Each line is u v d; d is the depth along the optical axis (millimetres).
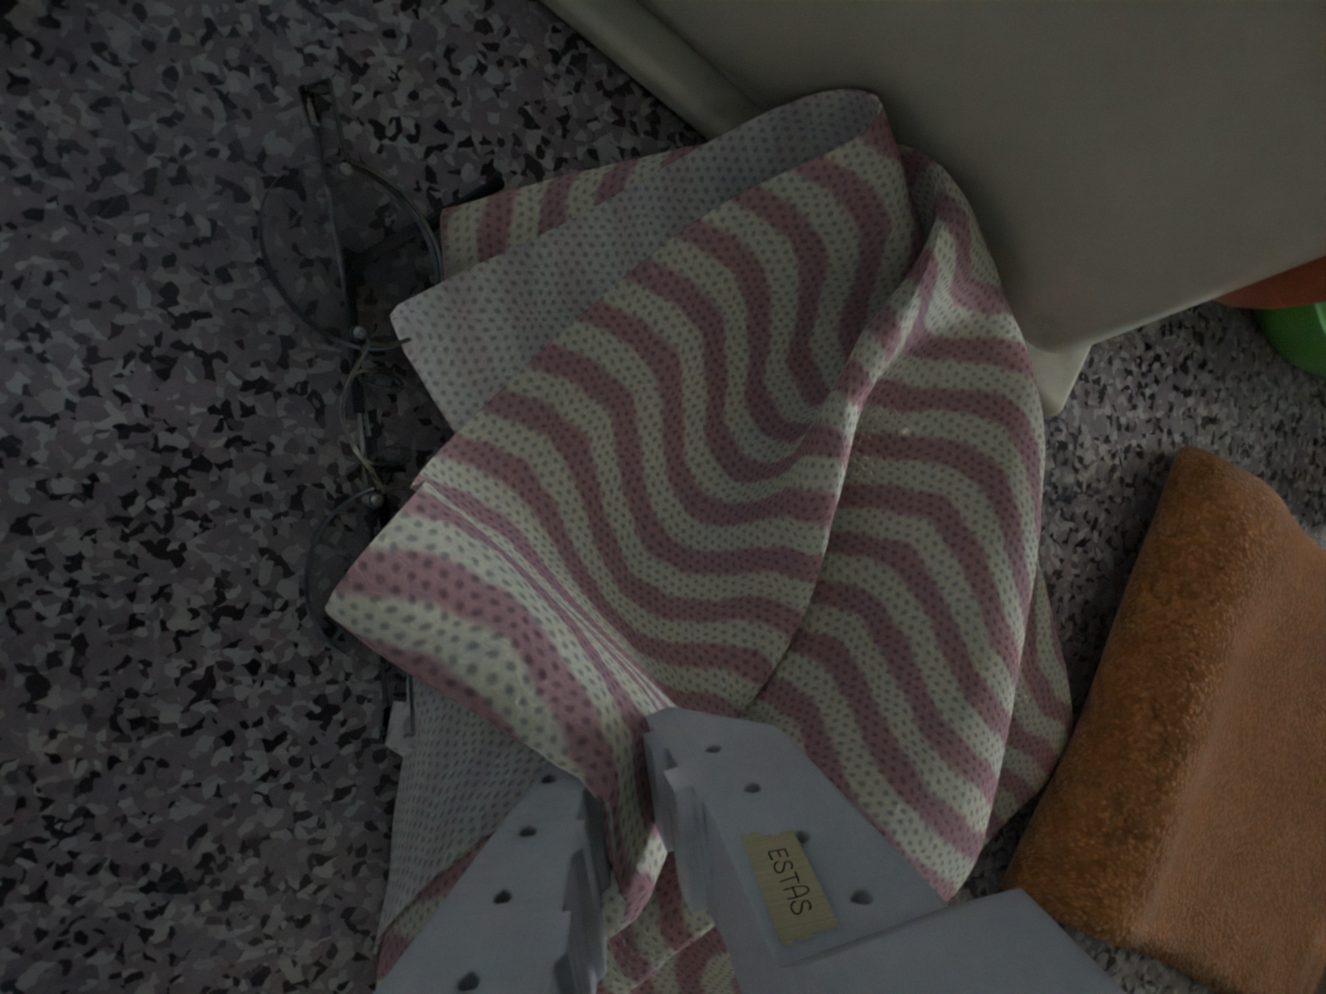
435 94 158
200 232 144
